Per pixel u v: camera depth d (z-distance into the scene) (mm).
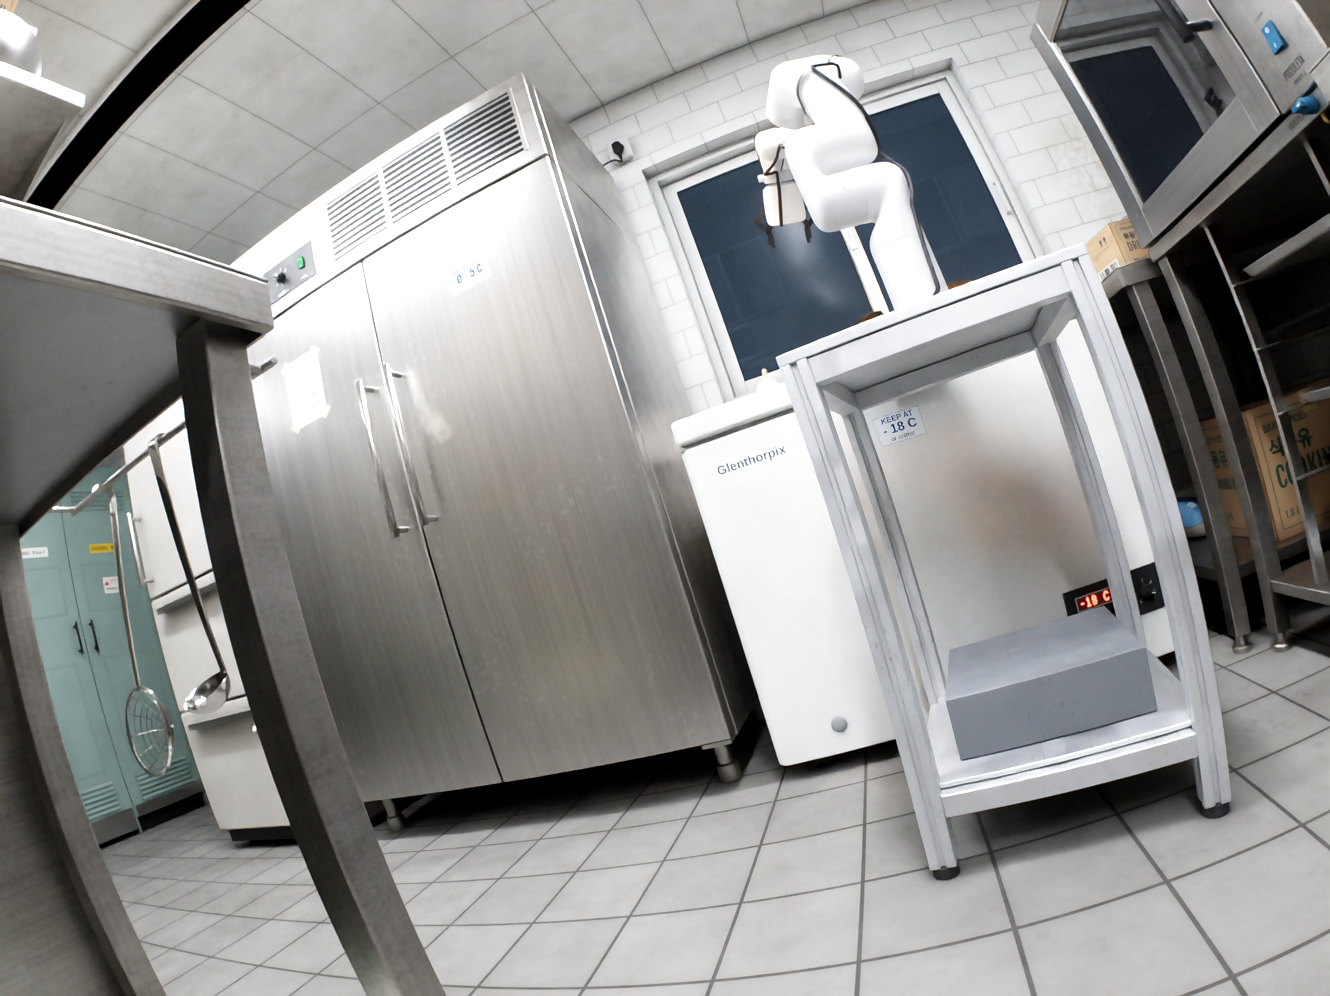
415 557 1654
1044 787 775
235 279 398
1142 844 709
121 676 2742
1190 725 706
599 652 1520
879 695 1359
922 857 921
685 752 1929
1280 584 981
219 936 1207
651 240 2217
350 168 2097
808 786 1373
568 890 1182
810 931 826
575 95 2144
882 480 1237
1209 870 590
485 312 1578
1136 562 1202
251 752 1888
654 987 791
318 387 1737
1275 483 1102
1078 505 1235
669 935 924
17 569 548
